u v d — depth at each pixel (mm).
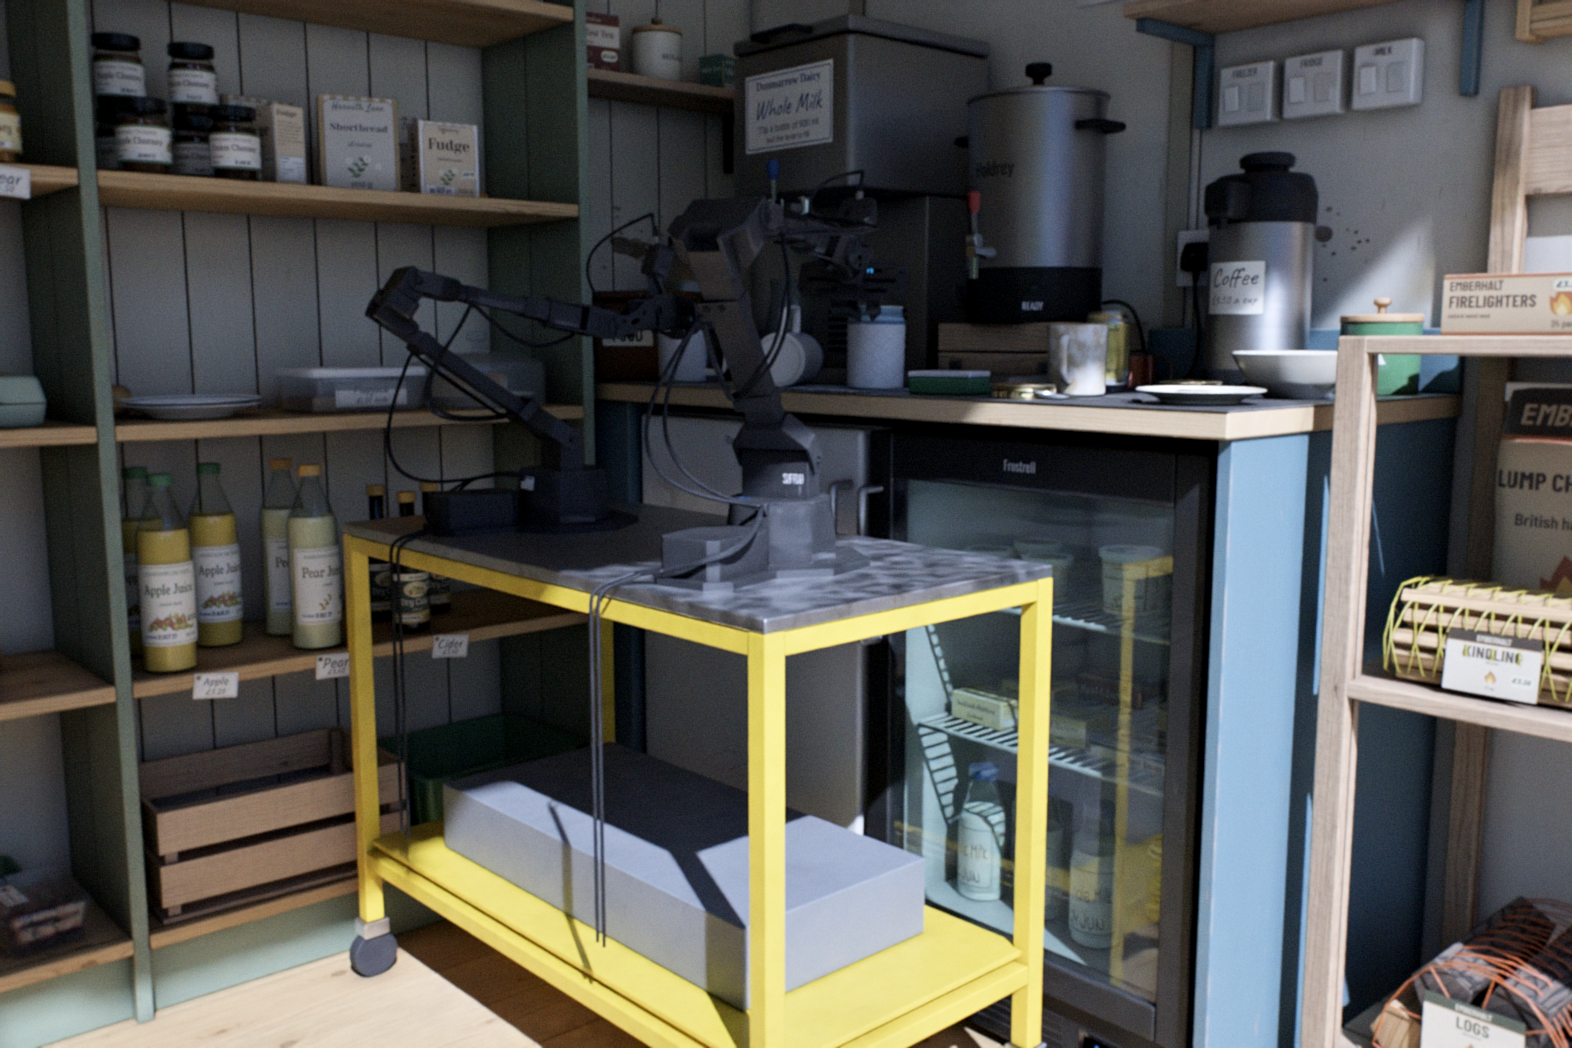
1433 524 1881
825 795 2098
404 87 2411
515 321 2501
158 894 1995
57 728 2142
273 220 2283
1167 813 1638
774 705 1357
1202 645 1583
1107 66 2269
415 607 2214
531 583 1652
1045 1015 1828
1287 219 1840
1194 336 2170
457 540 1848
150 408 1956
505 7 2187
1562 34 1746
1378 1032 1677
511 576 1685
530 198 2424
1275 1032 1724
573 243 2336
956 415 1781
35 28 1888
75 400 1913
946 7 2514
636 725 2455
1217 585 1543
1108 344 1934
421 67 2428
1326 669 1614
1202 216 2165
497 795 1980
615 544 1812
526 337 2477
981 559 1689
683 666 2342
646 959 1684
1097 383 1823
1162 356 2043
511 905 1843
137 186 1850
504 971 2126
